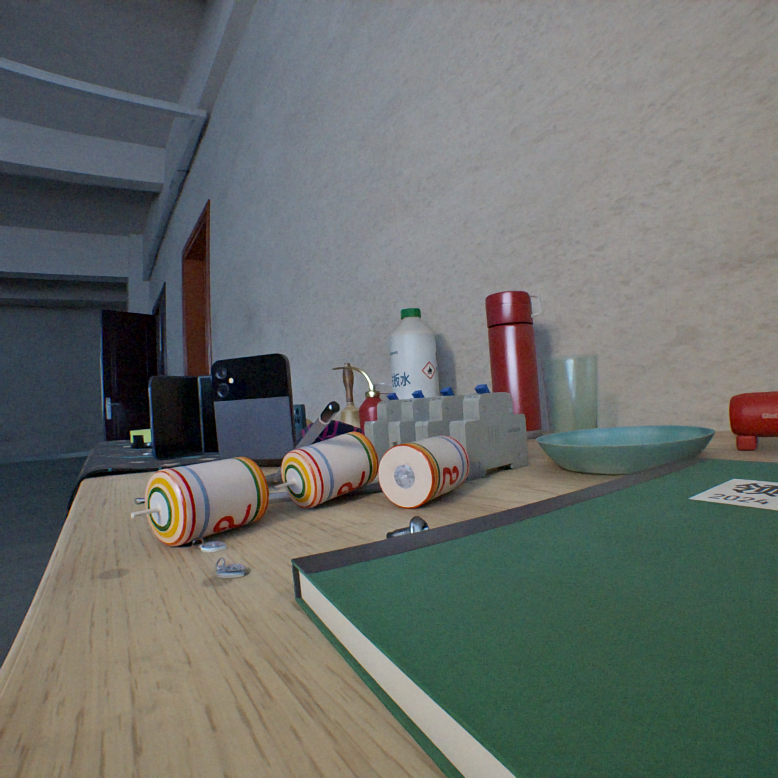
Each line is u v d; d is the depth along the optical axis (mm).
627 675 72
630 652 78
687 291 549
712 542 128
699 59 508
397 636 95
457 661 83
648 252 590
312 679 102
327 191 1390
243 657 113
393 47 1065
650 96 563
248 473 248
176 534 209
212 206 2746
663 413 585
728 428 513
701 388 541
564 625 92
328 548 208
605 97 619
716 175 505
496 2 776
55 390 9507
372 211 1176
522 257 780
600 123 631
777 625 80
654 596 99
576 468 339
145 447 845
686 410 558
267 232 1860
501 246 818
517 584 118
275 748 78
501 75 783
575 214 684
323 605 129
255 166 2002
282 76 1719
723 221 504
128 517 282
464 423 358
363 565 142
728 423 513
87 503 332
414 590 120
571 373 710
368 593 120
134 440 853
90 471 482
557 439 420
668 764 52
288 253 1667
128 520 274
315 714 89
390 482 284
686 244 545
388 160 1105
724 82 488
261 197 1926
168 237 4535
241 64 2241
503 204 807
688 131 527
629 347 625
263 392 501
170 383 632
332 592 122
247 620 135
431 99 955
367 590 122
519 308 626
